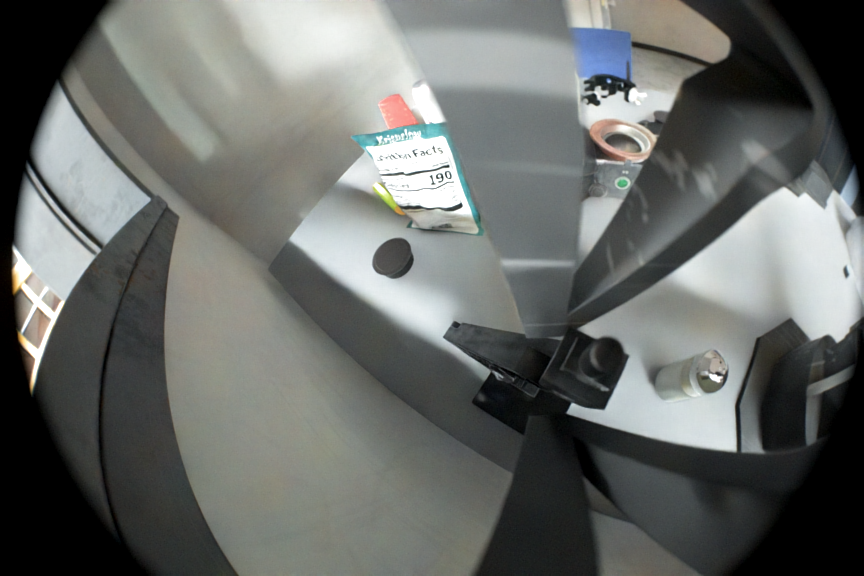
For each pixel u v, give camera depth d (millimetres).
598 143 226
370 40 693
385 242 351
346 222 450
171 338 89
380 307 325
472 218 325
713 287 181
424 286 319
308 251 451
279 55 495
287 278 435
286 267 454
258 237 689
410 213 337
